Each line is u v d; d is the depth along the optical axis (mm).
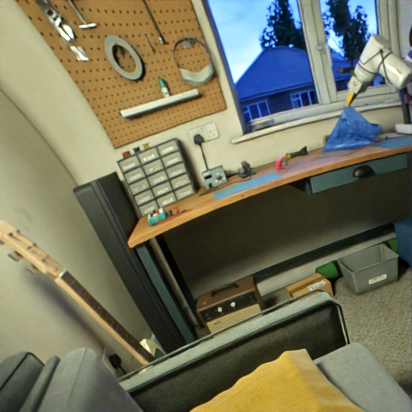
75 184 1277
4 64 1068
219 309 1570
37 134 1136
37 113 1135
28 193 910
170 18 1127
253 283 1630
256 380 714
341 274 2067
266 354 891
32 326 713
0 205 776
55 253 938
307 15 1439
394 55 1066
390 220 2229
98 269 1279
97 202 1021
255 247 1944
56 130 1174
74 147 1223
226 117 1444
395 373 1423
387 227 2159
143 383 775
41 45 1071
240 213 1787
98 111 1180
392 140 1526
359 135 1489
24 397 511
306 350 860
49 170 1095
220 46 1372
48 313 800
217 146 1515
